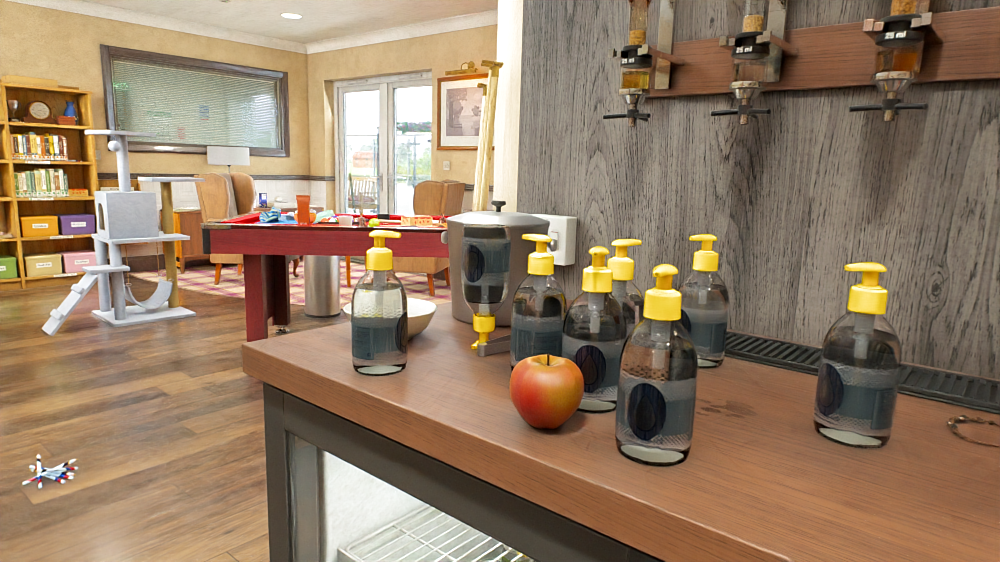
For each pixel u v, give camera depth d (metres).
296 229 3.446
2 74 5.369
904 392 0.707
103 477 2.291
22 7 5.412
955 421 0.631
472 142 5.959
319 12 5.815
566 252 1.128
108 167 6.064
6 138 5.189
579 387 0.564
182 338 4.082
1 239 5.253
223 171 6.915
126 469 2.355
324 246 3.479
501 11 1.748
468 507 0.605
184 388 3.197
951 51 0.758
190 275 6.249
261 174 7.255
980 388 0.724
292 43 7.274
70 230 5.637
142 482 2.264
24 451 2.474
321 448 0.768
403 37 6.395
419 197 5.411
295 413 0.790
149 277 6.082
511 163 1.407
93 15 5.803
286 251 3.466
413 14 5.779
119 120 6.154
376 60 6.713
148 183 6.353
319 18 6.058
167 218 4.691
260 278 3.658
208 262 6.903
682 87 0.975
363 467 0.709
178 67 6.478
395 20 6.042
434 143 6.298
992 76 0.737
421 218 3.971
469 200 6.082
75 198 5.614
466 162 6.050
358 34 6.703
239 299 5.269
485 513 0.591
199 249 6.404
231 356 3.738
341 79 7.244
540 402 0.552
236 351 3.839
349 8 5.629
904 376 0.740
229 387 3.230
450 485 0.618
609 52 0.916
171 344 3.944
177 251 6.292
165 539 1.931
